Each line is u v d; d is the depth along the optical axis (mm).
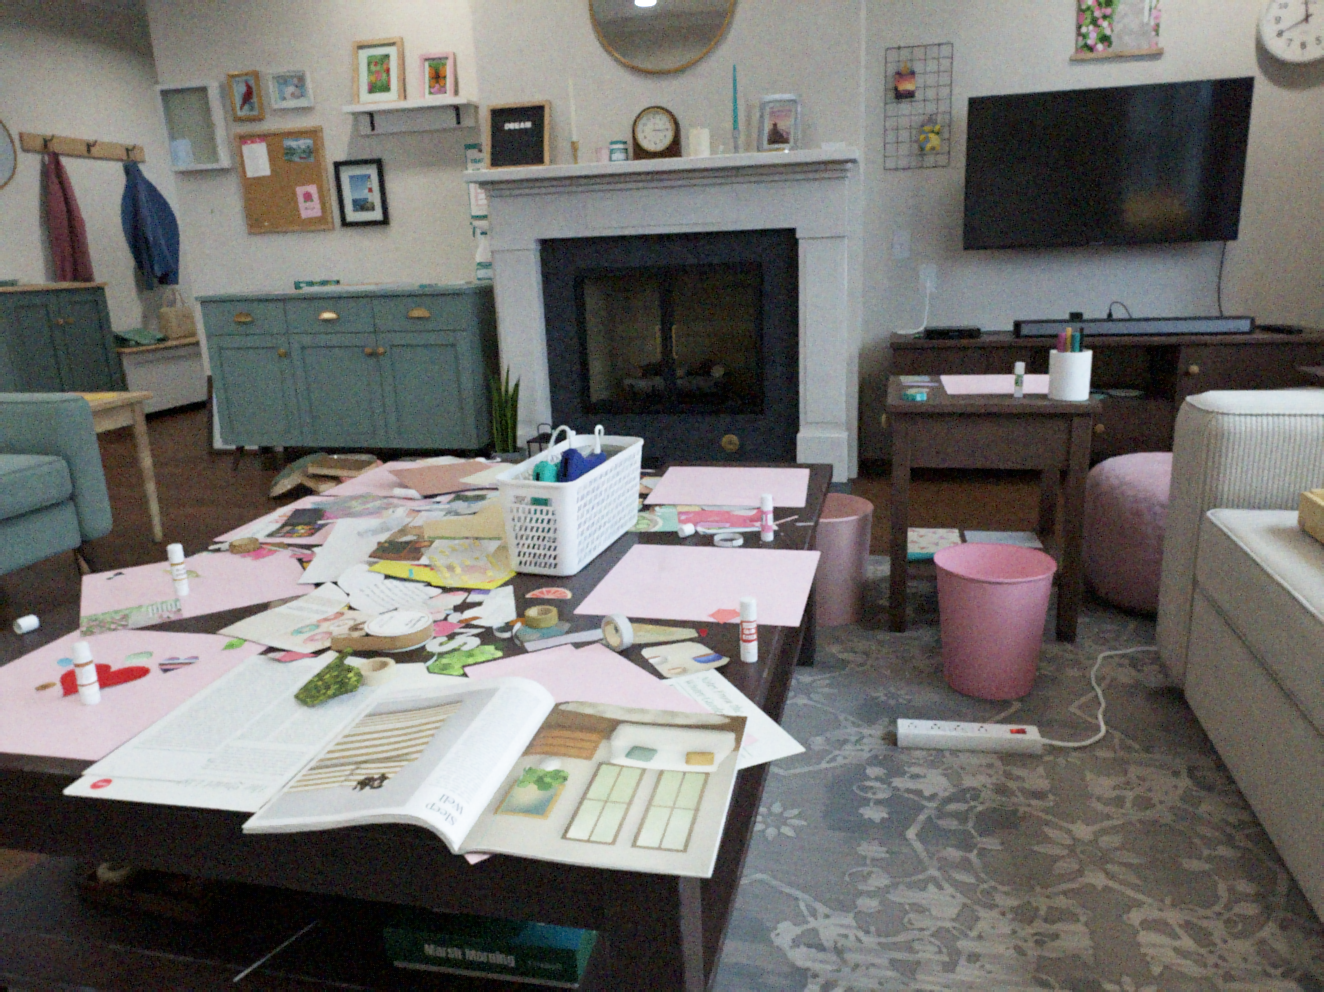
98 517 2691
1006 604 1847
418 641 1192
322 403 4185
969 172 3614
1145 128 3441
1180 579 1769
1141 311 3727
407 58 4164
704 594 1331
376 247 4421
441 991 1046
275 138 4390
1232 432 1646
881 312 3960
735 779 887
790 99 3431
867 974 1218
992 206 3625
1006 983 1195
